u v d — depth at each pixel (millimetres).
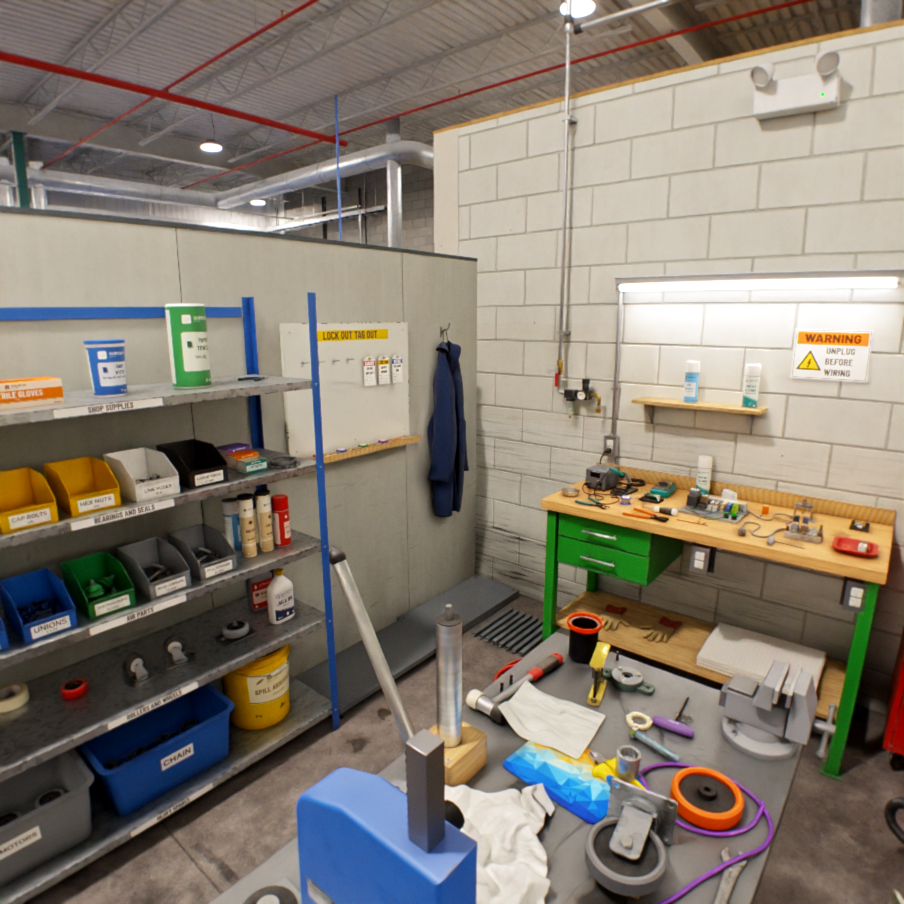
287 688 2405
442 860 500
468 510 3807
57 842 1698
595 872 848
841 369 2401
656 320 2884
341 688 2679
